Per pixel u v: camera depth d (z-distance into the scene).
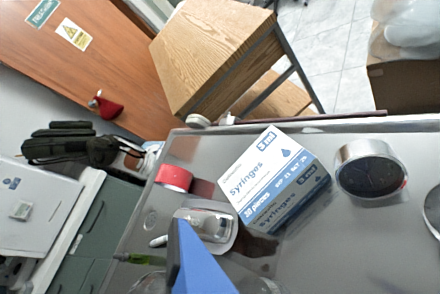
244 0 2.831
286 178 0.322
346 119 0.383
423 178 0.289
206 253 0.059
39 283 1.116
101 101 1.675
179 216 0.494
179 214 0.497
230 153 0.545
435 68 0.893
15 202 1.100
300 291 0.319
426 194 0.280
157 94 2.134
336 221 0.331
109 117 1.718
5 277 1.462
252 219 0.327
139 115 1.990
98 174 1.293
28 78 1.526
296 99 1.121
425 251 0.258
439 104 1.053
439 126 0.300
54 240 1.257
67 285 1.213
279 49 0.829
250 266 0.384
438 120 0.299
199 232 0.437
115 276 0.614
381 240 0.288
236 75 0.837
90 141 1.295
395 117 0.335
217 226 0.417
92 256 1.301
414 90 1.027
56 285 1.176
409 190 0.293
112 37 1.825
